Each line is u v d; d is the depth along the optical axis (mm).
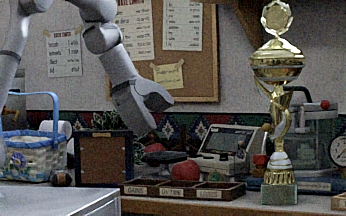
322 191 1753
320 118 1833
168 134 2431
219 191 1726
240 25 2282
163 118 2437
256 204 1676
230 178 2052
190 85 2369
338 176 1828
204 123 2364
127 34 2472
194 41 2349
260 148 2116
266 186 1669
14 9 1681
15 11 1677
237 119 2306
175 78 2392
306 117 1830
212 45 2322
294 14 2193
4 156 1567
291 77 1650
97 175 1931
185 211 1712
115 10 1892
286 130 1678
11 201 1574
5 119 2377
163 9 2397
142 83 1882
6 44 1645
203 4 2329
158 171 2217
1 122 2363
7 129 2385
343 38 2124
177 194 1770
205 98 2338
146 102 1950
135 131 1907
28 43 2699
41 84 2680
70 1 1807
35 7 1670
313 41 2170
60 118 2647
